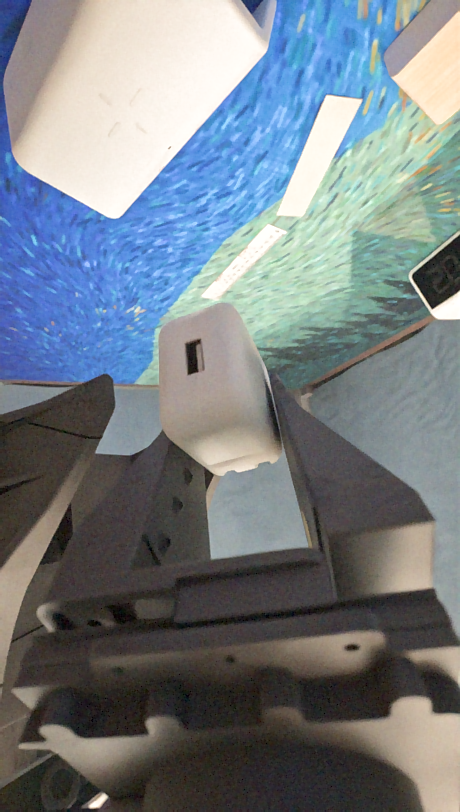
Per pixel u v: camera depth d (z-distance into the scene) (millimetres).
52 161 242
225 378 103
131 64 195
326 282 553
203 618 65
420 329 859
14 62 239
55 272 463
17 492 128
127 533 86
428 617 62
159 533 93
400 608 64
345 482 83
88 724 68
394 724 59
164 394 110
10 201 356
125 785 77
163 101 213
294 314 638
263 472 1001
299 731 61
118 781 76
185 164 339
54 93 207
